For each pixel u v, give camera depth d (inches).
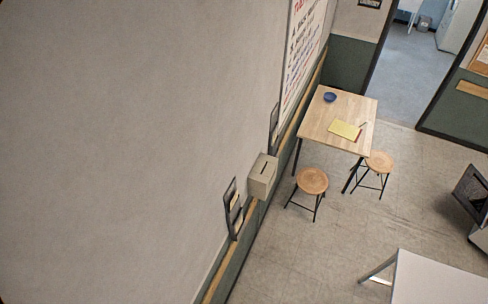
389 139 133.81
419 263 60.55
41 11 9.83
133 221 21.82
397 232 100.10
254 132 49.76
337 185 115.03
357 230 101.05
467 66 102.81
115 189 18.51
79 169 14.87
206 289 53.20
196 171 30.75
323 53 118.13
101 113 15.23
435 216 104.25
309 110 104.54
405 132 137.40
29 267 12.85
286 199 110.28
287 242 98.04
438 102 121.28
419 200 109.58
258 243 97.76
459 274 57.96
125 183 19.39
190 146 27.39
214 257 51.10
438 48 202.28
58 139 12.92
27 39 9.71
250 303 83.99
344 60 127.98
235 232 55.72
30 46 9.97
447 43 195.90
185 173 28.26
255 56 37.17
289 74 61.54
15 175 11.05
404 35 218.79
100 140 15.81
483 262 89.65
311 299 84.70
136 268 24.44
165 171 24.30
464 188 93.49
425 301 54.50
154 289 29.61
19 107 10.39
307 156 125.96
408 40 212.42
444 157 125.82
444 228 100.46
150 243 25.68
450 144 131.86
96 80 14.11
